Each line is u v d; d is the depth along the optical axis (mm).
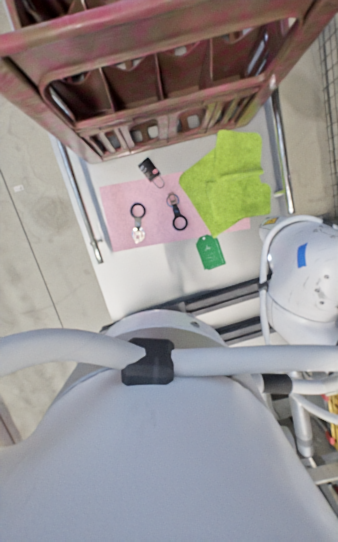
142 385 50
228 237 584
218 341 82
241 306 626
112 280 604
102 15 187
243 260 598
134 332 77
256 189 556
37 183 1145
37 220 1185
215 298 577
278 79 349
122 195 555
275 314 245
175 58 398
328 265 193
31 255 1224
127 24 206
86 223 490
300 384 108
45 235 1202
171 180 550
